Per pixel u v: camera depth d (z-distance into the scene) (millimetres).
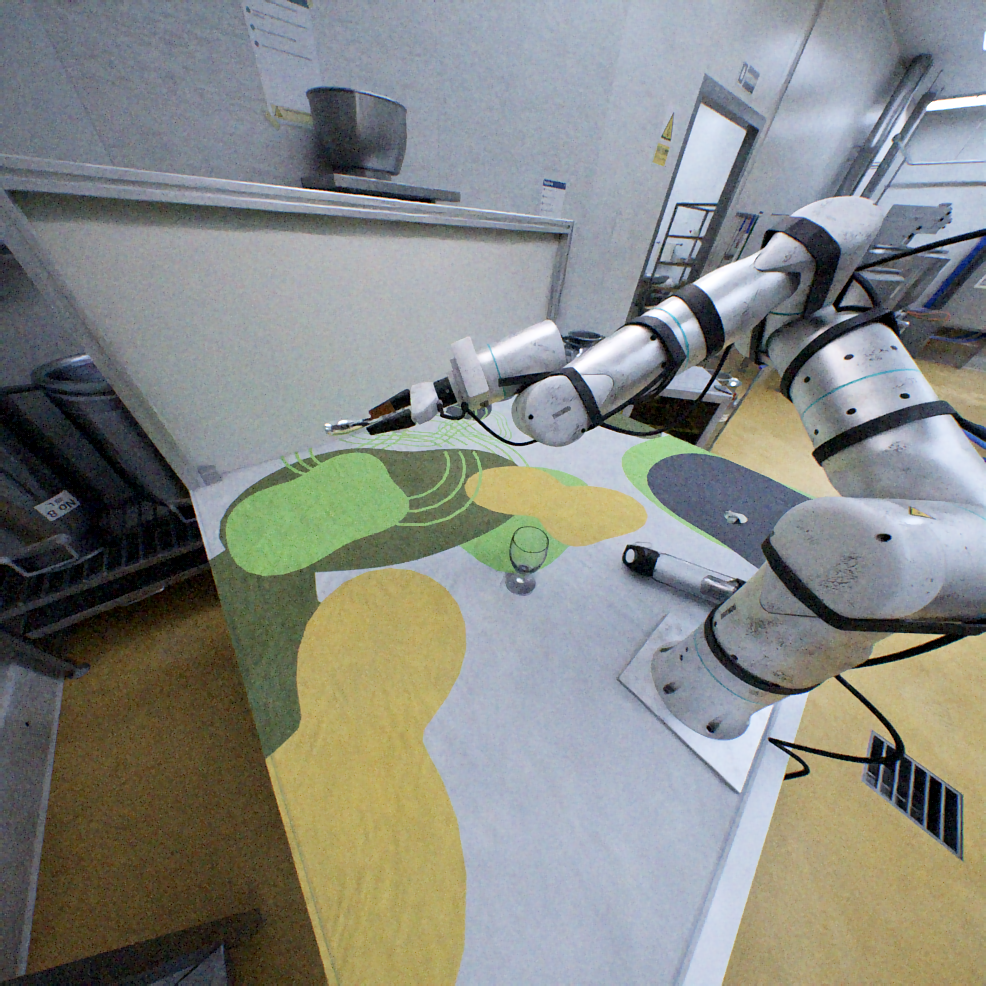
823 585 304
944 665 1463
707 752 485
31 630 1089
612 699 541
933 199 5375
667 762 481
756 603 386
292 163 1191
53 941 782
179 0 892
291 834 401
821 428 391
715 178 5088
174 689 1200
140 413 720
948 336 5760
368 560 728
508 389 550
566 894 379
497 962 341
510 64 1443
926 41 3413
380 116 1031
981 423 3749
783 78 2648
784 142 3173
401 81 1254
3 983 350
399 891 373
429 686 539
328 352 941
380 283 933
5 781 897
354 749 469
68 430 1203
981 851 1006
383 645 585
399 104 1056
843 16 2698
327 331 910
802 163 3635
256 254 733
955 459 307
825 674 358
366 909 362
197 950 589
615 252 2521
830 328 395
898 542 257
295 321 848
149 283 653
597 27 1581
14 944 763
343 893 369
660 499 967
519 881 384
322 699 515
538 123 1651
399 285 970
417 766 459
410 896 370
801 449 2973
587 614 659
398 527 811
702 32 1956
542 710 522
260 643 574
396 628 611
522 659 582
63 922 803
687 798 451
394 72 1229
